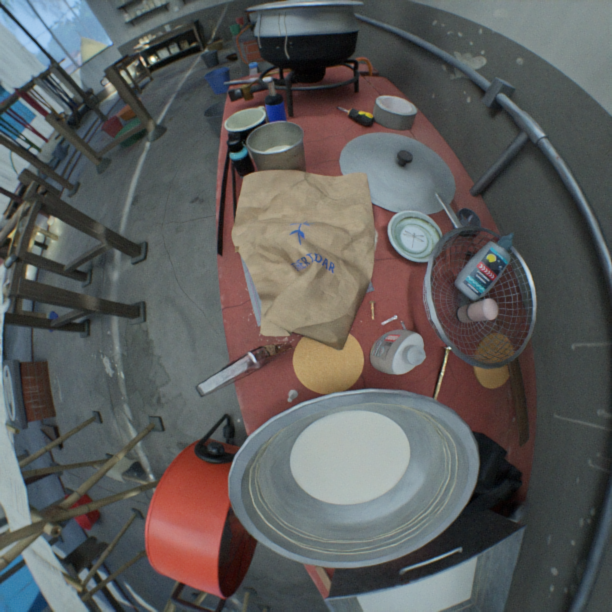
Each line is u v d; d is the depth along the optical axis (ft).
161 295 3.562
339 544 0.530
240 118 0.999
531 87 0.384
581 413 0.514
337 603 0.352
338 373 0.940
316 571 0.664
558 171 0.476
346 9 0.475
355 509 0.720
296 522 0.614
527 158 0.669
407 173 1.118
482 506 0.672
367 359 0.967
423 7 0.482
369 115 1.167
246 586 2.021
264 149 1.066
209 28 5.903
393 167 1.126
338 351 0.959
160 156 4.372
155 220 3.903
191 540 0.807
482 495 0.714
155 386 3.224
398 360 0.637
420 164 1.139
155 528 0.783
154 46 5.427
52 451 2.517
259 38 0.656
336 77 1.469
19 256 0.914
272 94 0.786
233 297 1.027
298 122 1.280
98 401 3.087
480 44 0.432
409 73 1.159
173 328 3.440
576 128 0.310
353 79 1.046
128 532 2.186
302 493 0.754
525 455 0.805
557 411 0.695
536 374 0.916
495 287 1.027
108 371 3.246
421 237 1.052
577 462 0.434
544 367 0.851
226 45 7.164
